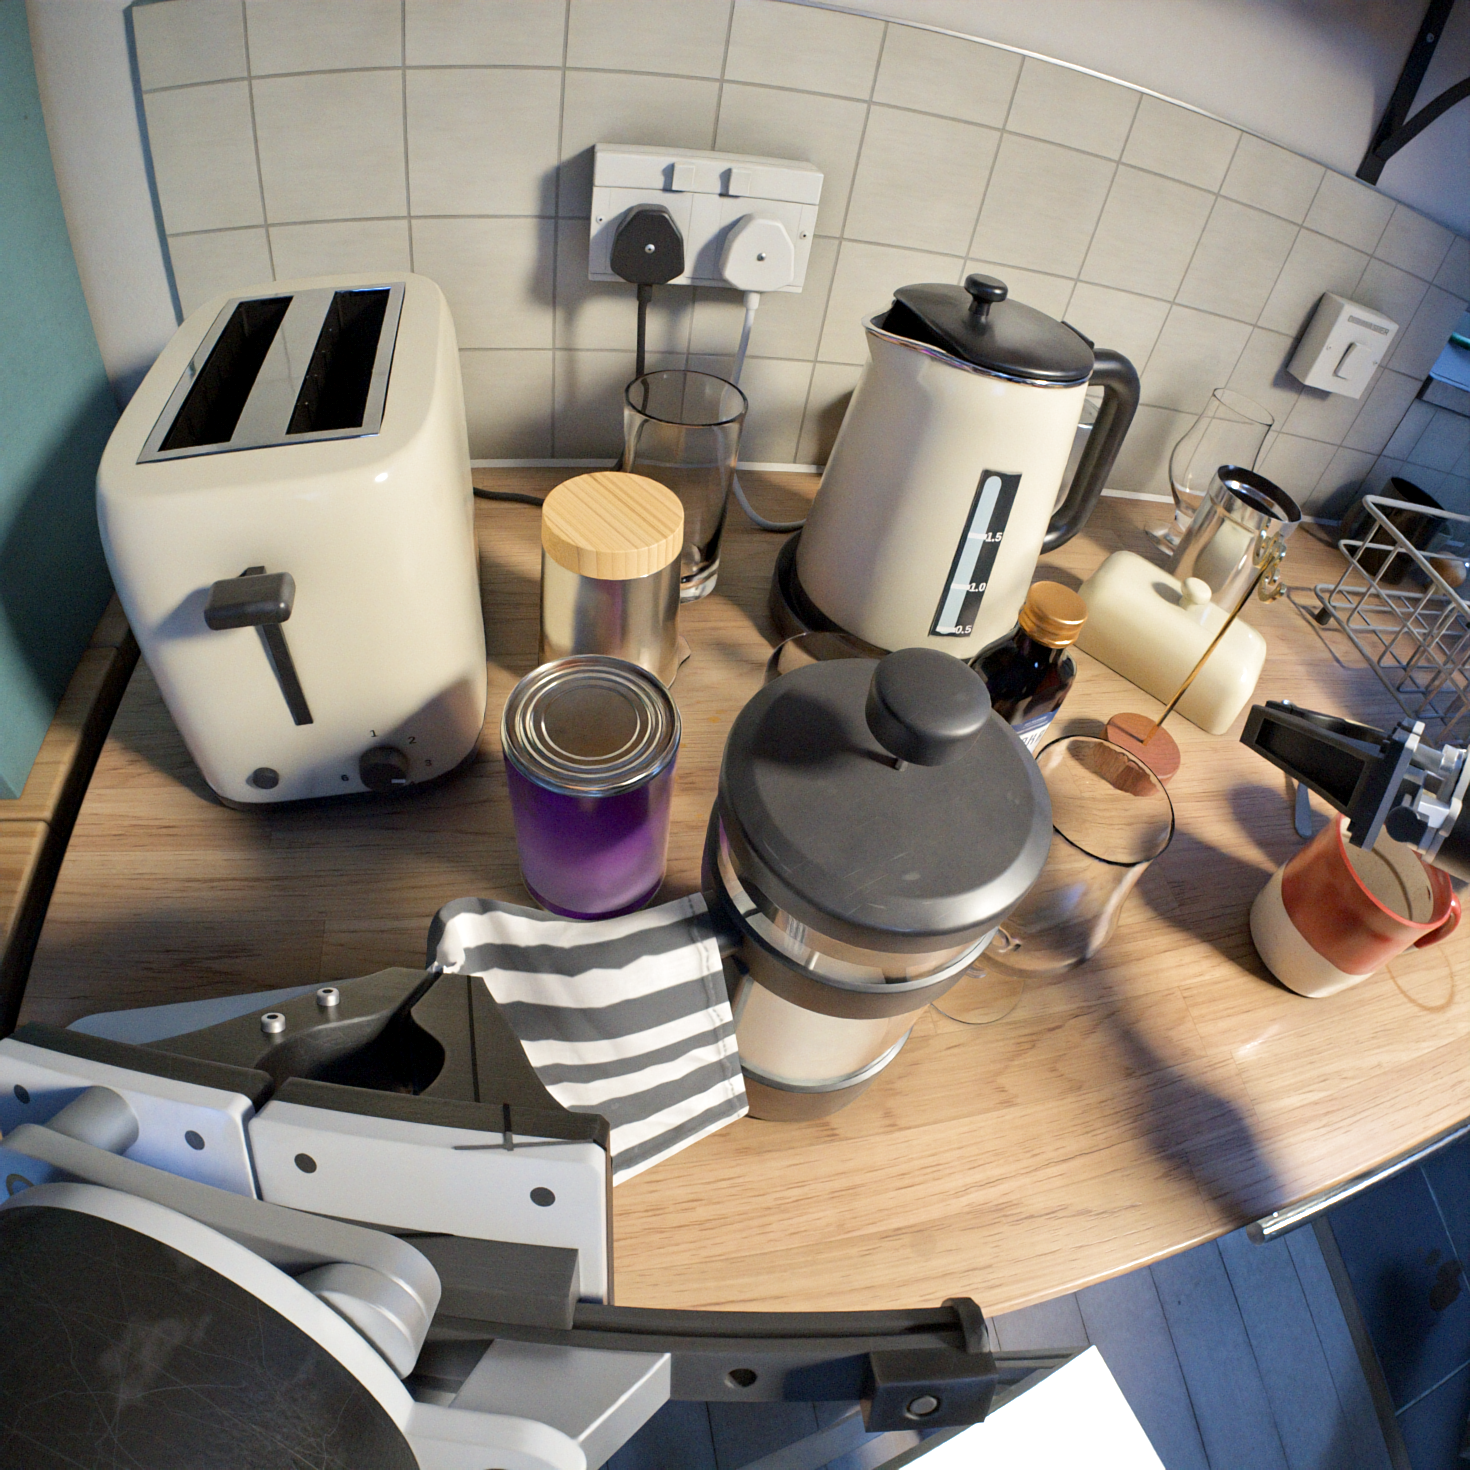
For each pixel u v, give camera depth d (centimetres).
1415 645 69.9
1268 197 53.3
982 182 51.3
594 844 33.1
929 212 52.7
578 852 33.5
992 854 21.5
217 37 34.2
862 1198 32.0
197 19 32.9
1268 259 57.7
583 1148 8.6
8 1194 6.2
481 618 44.9
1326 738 30.1
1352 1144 35.6
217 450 28.1
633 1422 7.1
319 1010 13.0
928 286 42.7
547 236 49.7
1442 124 48.2
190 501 26.4
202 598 28.6
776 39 42.1
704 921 23.1
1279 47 44.2
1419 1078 38.5
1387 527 58.2
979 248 55.3
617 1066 23.2
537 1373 7.1
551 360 56.9
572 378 58.4
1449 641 72.3
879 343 39.4
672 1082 24.4
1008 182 51.4
